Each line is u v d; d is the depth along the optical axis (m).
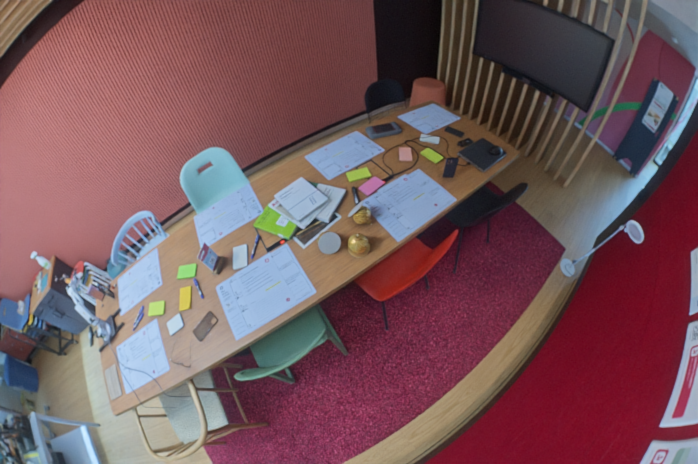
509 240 1.837
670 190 0.445
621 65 1.390
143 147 1.529
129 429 1.074
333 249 1.069
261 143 2.318
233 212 1.310
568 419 0.376
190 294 1.038
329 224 1.196
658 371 0.164
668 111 0.952
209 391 0.942
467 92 2.651
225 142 2.063
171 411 0.919
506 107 2.257
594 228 1.778
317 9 1.547
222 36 1.324
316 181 1.373
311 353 1.526
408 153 1.426
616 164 2.306
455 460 0.650
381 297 1.221
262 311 0.977
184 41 1.165
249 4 1.227
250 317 0.966
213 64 1.461
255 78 1.781
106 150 1.278
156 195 1.909
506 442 0.533
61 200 1.121
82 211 1.361
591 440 0.223
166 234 1.662
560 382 0.589
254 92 1.876
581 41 0.978
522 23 1.364
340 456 1.104
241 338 0.915
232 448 1.123
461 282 1.697
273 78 1.880
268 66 1.768
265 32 1.504
